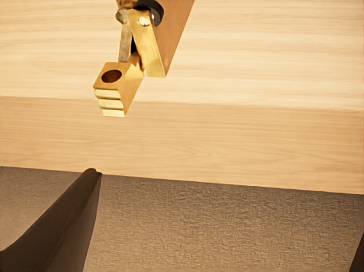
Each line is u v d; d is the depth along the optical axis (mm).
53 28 249
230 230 851
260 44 224
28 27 253
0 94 295
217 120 727
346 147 697
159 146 799
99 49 251
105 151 843
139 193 929
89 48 252
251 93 245
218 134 746
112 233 899
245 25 219
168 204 904
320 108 241
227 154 771
